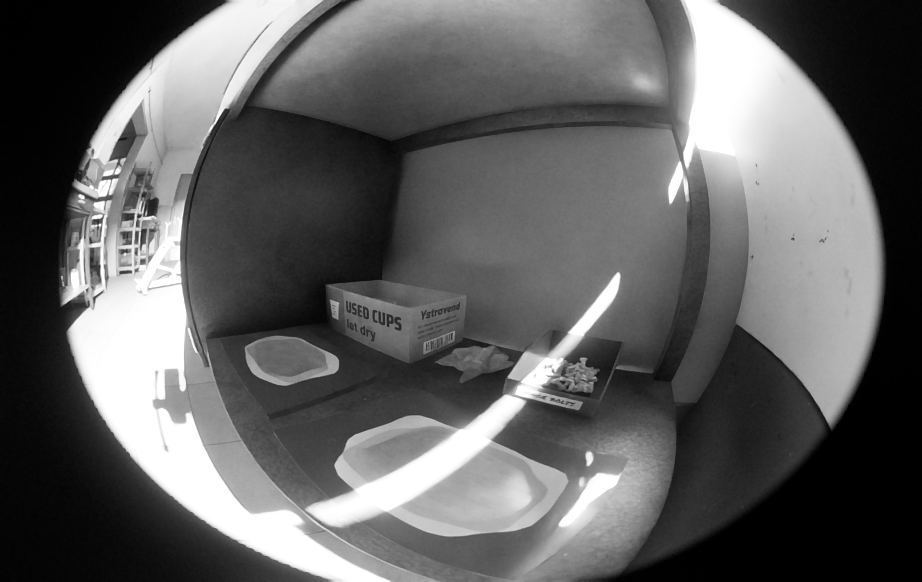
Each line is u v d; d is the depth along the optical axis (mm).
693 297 315
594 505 80
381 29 151
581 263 505
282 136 396
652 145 389
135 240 1083
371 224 689
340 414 226
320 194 538
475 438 215
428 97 412
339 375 324
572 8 80
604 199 468
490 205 607
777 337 121
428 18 136
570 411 280
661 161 387
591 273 495
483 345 550
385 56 238
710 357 341
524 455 182
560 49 203
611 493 98
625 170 435
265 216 431
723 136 273
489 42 208
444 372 406
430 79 335
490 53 242
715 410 195
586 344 430
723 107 175
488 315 626
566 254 521
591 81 284
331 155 529
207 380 350
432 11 117
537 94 374
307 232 531
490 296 621
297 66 198
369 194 661
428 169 705
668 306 408
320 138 484
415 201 735
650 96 270
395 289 663
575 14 95
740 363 198
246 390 217
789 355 79
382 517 69
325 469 120
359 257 673
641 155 409
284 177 444
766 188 158
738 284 314
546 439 222
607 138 442
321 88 309
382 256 741
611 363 400
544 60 246
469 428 235
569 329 522
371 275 717
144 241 1404
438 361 439
